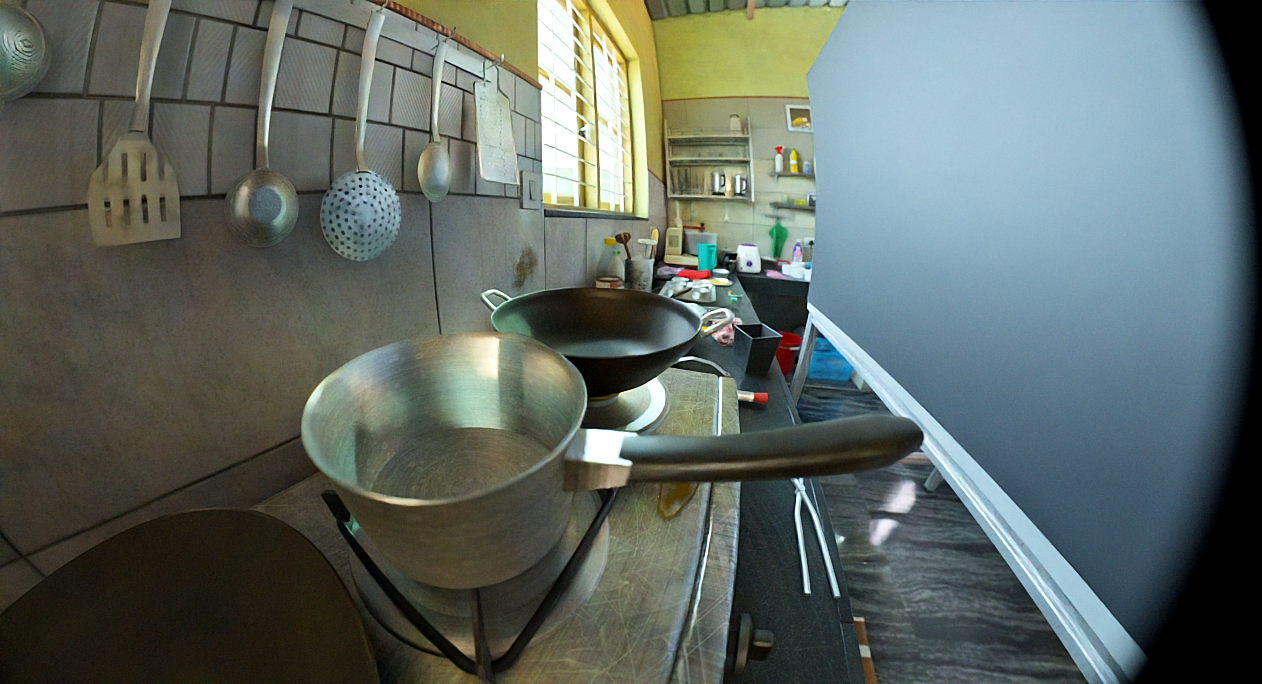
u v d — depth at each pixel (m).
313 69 0.222
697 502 0.180
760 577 0.142
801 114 1.668
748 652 0.061
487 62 0.427
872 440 0.059
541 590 0.120
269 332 0.227
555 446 0.206
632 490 0.206
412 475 0.176
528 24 0.568
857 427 0.068
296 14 0.179
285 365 0.242
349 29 0.241
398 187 0.366
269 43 0.161
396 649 0.070
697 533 0.151
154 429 0.106
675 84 2.225
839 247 0.581
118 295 0.091
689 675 0.057
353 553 0.123
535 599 0.113
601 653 0.078
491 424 0.245
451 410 0.237
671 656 0.070
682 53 2.100
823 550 0.137
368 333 0.344
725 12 1.743
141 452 0.090
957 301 0.172
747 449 0.086
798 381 0.828
